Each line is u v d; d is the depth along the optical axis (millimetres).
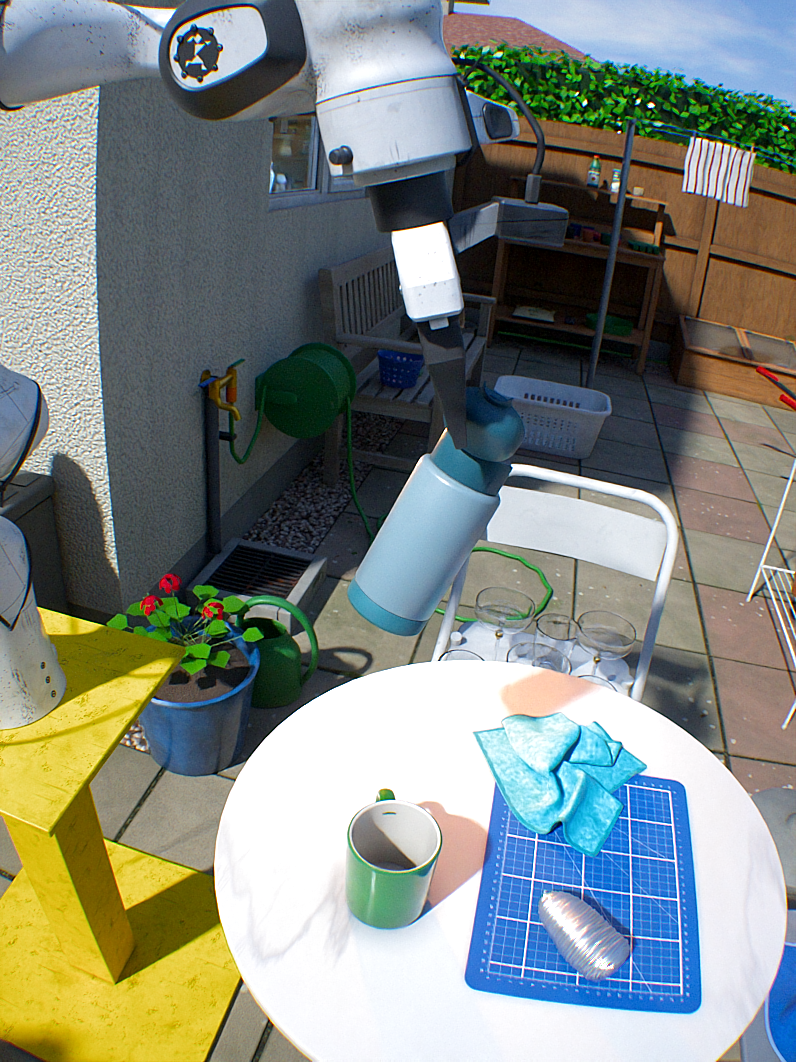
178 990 1143
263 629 1896
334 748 793
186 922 1277
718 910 619
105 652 934
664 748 824
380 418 3789
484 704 877
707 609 2433
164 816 1516
